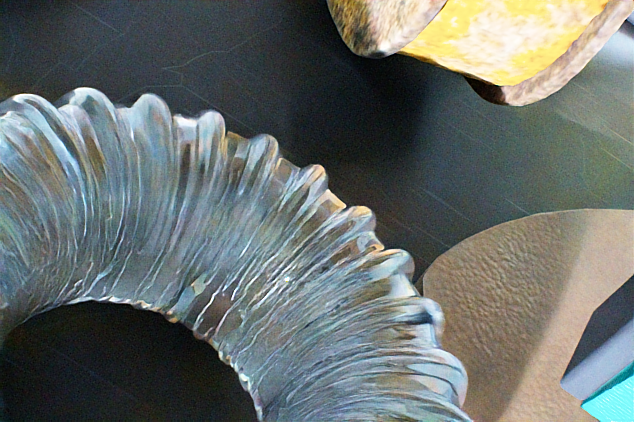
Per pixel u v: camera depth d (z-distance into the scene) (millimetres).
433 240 168
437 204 173
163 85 162
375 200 167
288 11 186
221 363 137
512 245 169
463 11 147
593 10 146
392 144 177
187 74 165
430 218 171
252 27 179
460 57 157
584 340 70
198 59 169
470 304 157
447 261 161
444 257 161
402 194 171
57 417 123
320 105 175
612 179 199
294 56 179
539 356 157
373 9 161
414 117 184
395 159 175
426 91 190
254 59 174
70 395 125
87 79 156
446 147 183
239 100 167
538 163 192
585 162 198
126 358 131
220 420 132
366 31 162
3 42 153
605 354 65
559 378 157
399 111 183
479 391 148
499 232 170
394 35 150
